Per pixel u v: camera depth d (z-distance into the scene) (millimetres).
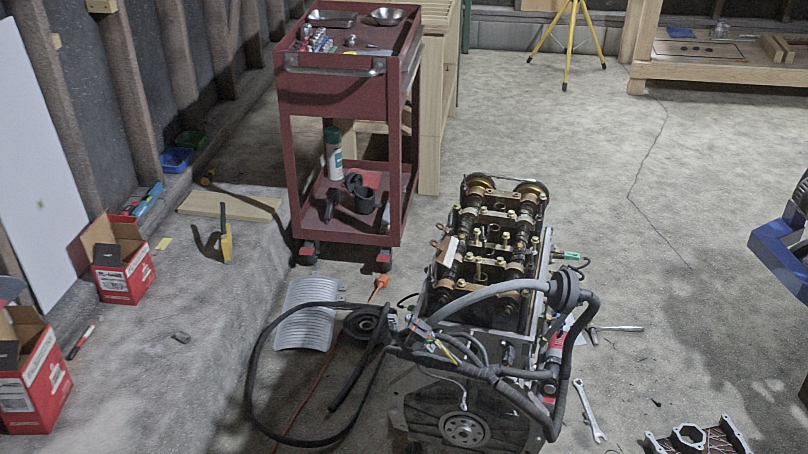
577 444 1963
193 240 2458
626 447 1954
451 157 3357
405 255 2701
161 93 2723
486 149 3425
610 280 2574
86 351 2001
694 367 2209
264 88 3523
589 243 2768
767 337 2323
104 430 1768
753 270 2624
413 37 2422
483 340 1434
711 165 3293
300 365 2215
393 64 2116
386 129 2940
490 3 4491
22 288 1793
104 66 2317
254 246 2428
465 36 4445
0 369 1627
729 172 3238
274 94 3511
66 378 1853
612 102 3888
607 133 3570
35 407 1698
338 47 2310
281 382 2155
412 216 2929
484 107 3832
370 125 2971
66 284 2103
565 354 1563
